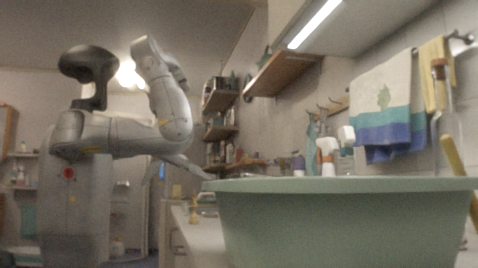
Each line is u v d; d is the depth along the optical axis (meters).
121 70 4.284
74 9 2.716
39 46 3.443
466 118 0.694
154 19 2.952
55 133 0.559
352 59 1.197
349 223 0.274
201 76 4.537
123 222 5.007
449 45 0.689
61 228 0.595
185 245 0.651
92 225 0.618
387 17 0.878
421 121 0.782
